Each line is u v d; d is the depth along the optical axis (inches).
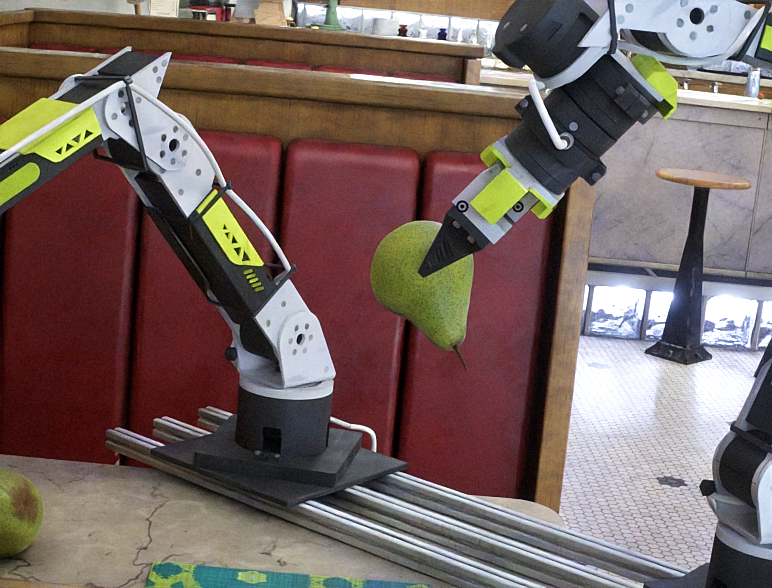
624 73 38.28
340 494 56.10
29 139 43.89
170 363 74.05
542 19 37.06
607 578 49.55
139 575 48.18
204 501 55.53
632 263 225.98
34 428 74.54
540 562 50.64
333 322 73.81
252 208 72.75
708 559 134.44
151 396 74.34
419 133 74.43
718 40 38.61
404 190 72.70
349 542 52.50
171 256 73.11
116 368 74.09
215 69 73.02
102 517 52.90
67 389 74.21
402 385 75.04
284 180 72.91
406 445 75.03
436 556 50.13
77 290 73.33
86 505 53.90
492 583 48.70
